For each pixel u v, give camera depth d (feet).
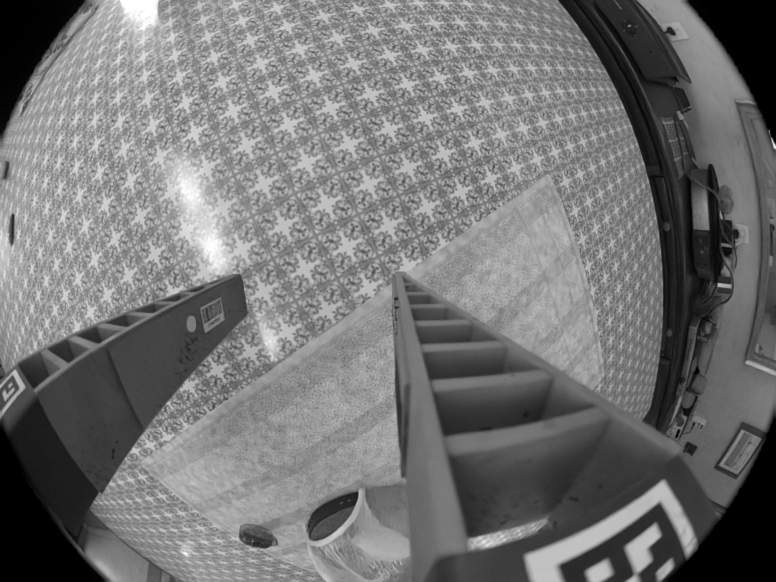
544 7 0.772
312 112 0.631
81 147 0.408
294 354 0.689
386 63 0.656
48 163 0.334
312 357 0.703
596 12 0.763
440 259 0.759
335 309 0.717
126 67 0.403
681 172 1.117
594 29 0.913
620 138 0.975
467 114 0.740
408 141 0.707
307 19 0.567
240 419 0.669
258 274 0.655
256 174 0.619
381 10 0.616
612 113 0.947
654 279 1.202
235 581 0.743
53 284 0.429
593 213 0.937
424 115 0.707
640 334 1.213
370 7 0.606
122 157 0.487
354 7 0.593
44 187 0.348
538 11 0.765
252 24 0.524
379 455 0.798
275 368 0.680
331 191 0.675
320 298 0.703
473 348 0.165
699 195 1.044
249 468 0.691
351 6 0.590
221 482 0.669
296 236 0.668
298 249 0.673
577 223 0.912
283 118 0.614
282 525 0.748
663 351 1.674
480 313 0.816
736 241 1.127
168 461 0.609
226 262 0.629
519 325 0.867
